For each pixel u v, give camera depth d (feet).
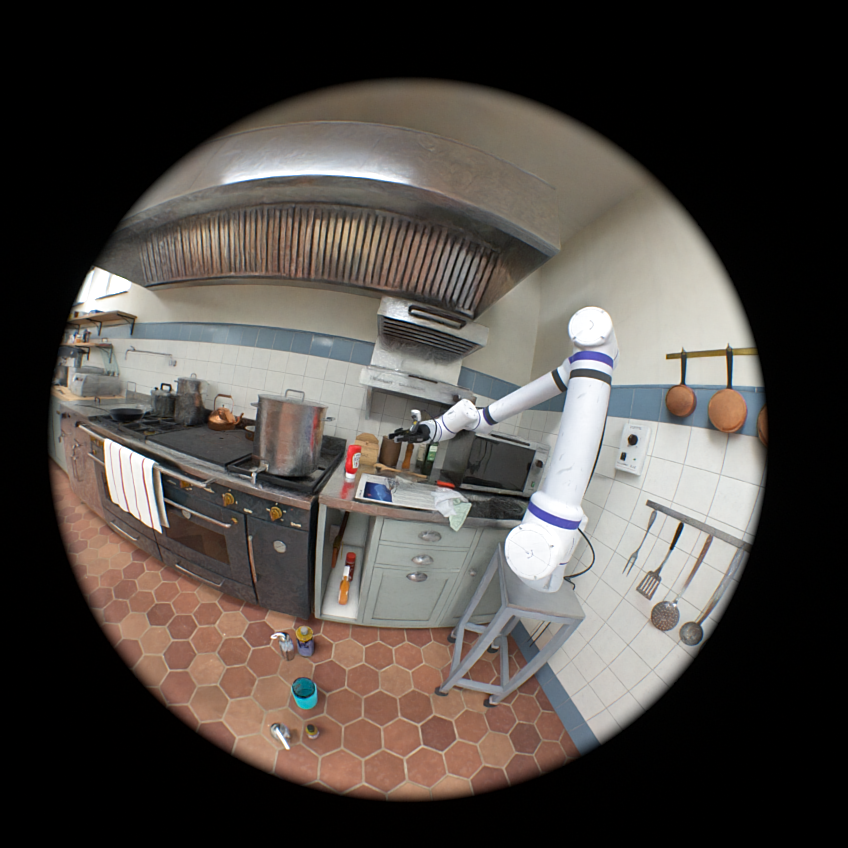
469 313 4.200
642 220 1.299
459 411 2.643
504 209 1.462
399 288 4.192
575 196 2.028
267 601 2.482
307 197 2.328
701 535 0.908
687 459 1.278
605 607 1.764
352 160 1.158
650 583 1.251
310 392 4.380
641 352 1.996
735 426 0.646
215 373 3.942
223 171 0.876
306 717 1.253
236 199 1.970
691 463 1.218
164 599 1.773
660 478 1.613
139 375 3.425
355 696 1.768
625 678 0.904
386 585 2.820
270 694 1.382
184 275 2.934
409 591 2.894
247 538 2.315
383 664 2.423
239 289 3.663
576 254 3.123
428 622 3.071
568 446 1.425
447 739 1.222
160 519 1.830
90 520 1.655
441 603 3.003
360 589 3.567
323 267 3.867
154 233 1.779
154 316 3.220
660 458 1.659
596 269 2.658
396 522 2.617
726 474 0.763
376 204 2.579
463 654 2.776
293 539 2.353
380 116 1.304
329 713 1.409
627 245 1.799
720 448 0.867
